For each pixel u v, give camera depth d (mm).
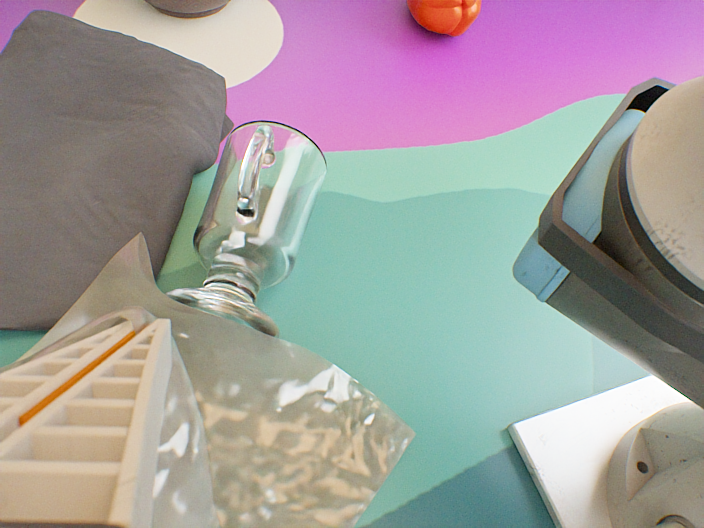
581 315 229
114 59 479
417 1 555
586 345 395
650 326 198
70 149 420
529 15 628
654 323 195
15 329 342
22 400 107
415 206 450
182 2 517
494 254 432
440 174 473
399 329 386
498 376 374
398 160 477
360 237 427
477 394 366
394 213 444
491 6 629
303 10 585
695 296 173
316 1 597
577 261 204
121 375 131
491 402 364
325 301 392
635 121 215
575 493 326
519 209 461
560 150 507
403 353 376
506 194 469
